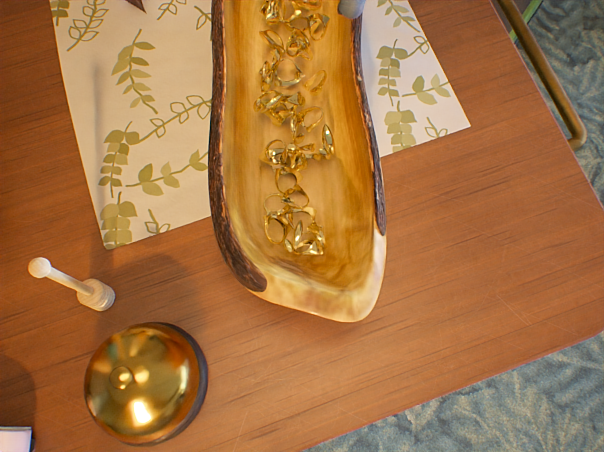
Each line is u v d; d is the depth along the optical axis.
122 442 0.395
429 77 0.495
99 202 0.455
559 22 1.599
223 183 0.374
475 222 0.454
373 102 0.487
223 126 0.394
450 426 1.256
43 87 0.489
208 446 0.400
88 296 0.406
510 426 1.257
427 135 0.478
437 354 0.421
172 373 0.373
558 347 0.424
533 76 1.542
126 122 0.478
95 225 0.450
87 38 0.504
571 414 1.266
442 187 0.464
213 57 0.416
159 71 0.494
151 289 0.434
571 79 1.540
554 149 0.475
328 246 0.426
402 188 0.463
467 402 1.272
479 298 0.435
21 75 0.493
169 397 0.369
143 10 0.509
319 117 0.465
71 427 0.403
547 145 0.476
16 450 0.375
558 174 0.468
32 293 0.433
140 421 0.364
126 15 0.512
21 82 0.491
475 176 0.467
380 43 0.506
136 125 0.478
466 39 0.509
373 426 1.254
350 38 0.422
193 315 0.428
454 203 0.459
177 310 0.429
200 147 0.472
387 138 0.476
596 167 1.458
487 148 0.475
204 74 0.494
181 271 0.439
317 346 0.422
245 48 0.466
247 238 0.382
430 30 0.512
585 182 0.466
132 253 0.443
